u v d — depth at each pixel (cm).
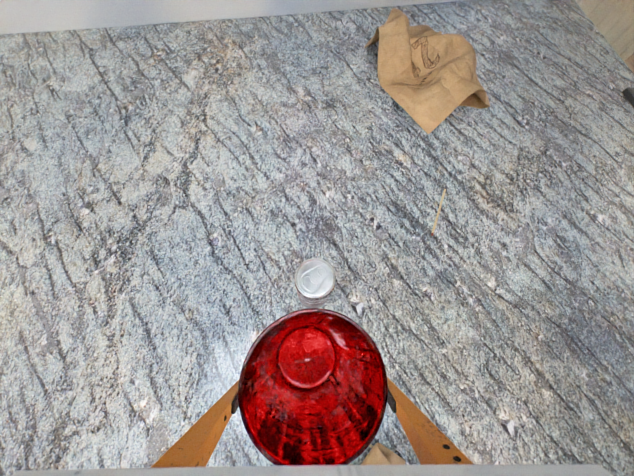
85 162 54.1
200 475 6.3
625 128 63.4
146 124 58.0
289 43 68.7
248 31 69.6
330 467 6.6
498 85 66.6
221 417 12.5
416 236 51.6
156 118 58.7
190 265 47.8
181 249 48.7
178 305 45.3
